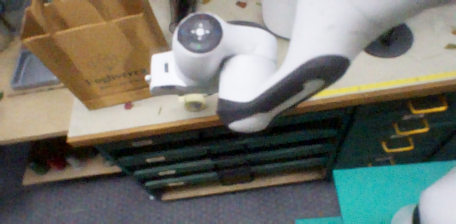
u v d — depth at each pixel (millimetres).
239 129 541
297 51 396
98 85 868
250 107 486
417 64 901
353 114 1035
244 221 1615
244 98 501
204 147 1159
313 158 1381
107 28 714
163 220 1665
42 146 1721
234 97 516
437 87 865
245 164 1440
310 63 385
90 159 1647
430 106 1018
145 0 757
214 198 1691
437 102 1004
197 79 584
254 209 1638
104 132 912
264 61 534
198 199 1698
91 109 947
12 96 1153
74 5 770
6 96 1156
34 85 1131
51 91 1143
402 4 308
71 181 1838
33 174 1643
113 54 783
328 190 1641
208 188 1618
